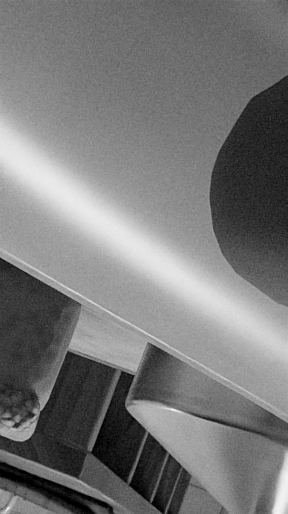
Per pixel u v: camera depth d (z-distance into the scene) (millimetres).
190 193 90
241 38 90
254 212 68
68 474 619
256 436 202
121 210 88
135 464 871
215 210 72
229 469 216
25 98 78
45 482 953
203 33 86
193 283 96
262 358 107
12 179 83
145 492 1104
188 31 85
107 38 79
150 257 93
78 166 83
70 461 621
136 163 85
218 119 89
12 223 88
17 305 278
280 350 106
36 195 85
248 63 90
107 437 873
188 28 85
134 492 912
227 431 206
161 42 83
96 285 97
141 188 87
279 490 213
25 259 95
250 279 72
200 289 97
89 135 82
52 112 79
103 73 80
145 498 1103
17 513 2089
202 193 90
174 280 96
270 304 101
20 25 74
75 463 620
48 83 78
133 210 88
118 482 789
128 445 869
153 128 85
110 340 357
